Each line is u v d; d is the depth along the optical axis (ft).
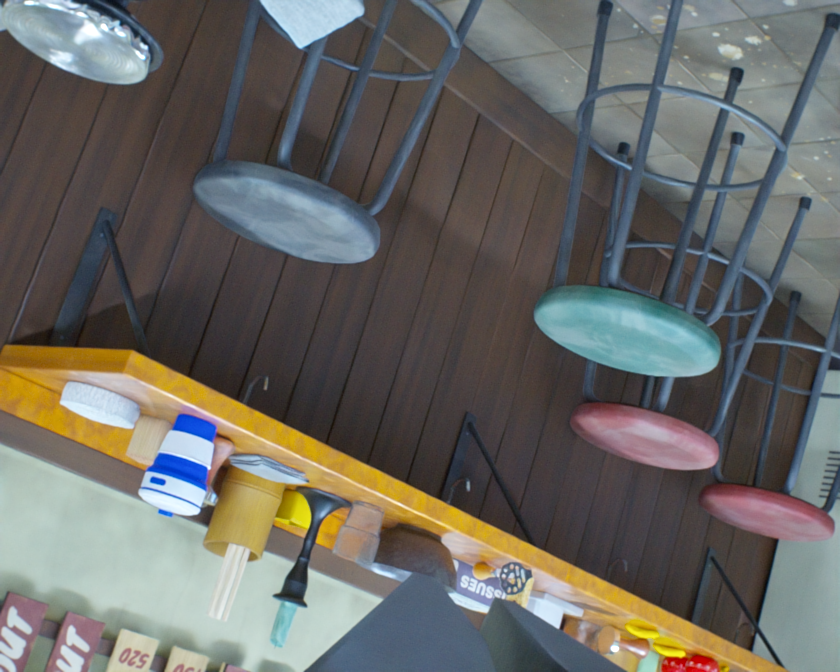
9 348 6.878
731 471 11.172
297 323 8.183
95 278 7.280
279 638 7.427
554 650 0.269
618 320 6.907
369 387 8.568
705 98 7.039
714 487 10.013
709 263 10.852
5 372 6.891
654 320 6.840
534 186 9.544
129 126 7.401
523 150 9.464
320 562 8.254
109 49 1.659
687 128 9.191
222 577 7.426
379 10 8.515
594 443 9.374
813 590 11.141
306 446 6.804
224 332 7.835
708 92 8.668
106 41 1.640
